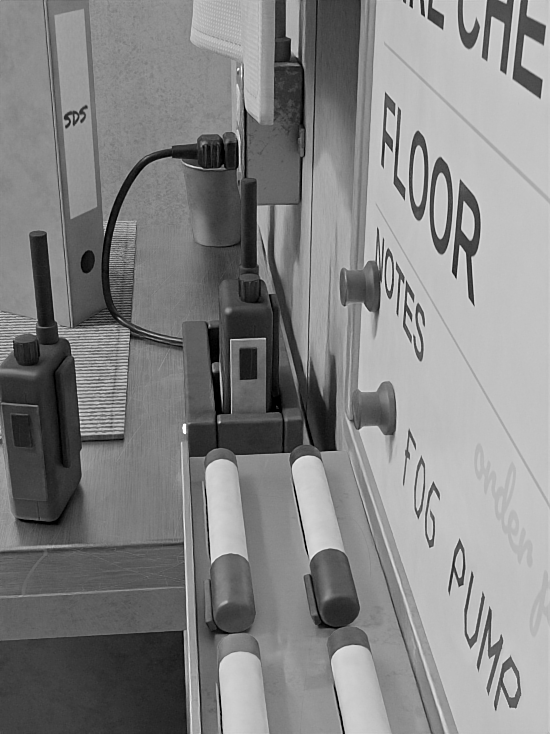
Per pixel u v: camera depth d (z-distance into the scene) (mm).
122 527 697
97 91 1865
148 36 1832
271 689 427
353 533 523
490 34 320
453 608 388
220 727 398
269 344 718
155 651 1256
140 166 912
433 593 419
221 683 414
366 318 547
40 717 1285
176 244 1173
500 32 310
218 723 397
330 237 748
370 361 540
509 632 322
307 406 918
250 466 577
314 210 828
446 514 394
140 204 1963
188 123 1905
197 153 909
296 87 864
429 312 410
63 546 679
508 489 318
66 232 921
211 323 865
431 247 403
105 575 689
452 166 369
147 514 710
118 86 1864
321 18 754
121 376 878
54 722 1291
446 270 382
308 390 907
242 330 710
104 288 970
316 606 462
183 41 1841
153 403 848
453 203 369
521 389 302
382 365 508
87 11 882
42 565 681
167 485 742
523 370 300
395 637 455
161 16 1819
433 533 414
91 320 978
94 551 680
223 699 405
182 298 1038
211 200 1135
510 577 319
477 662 356
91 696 1278
